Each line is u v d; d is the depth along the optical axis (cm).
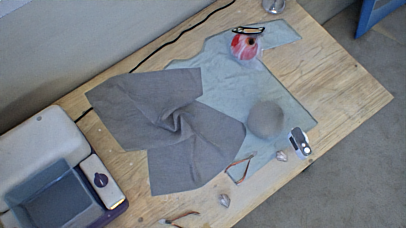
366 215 186.8
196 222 105.4
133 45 121.9
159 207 106.8
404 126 203.2
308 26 128.0
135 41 120.9
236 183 109.1
